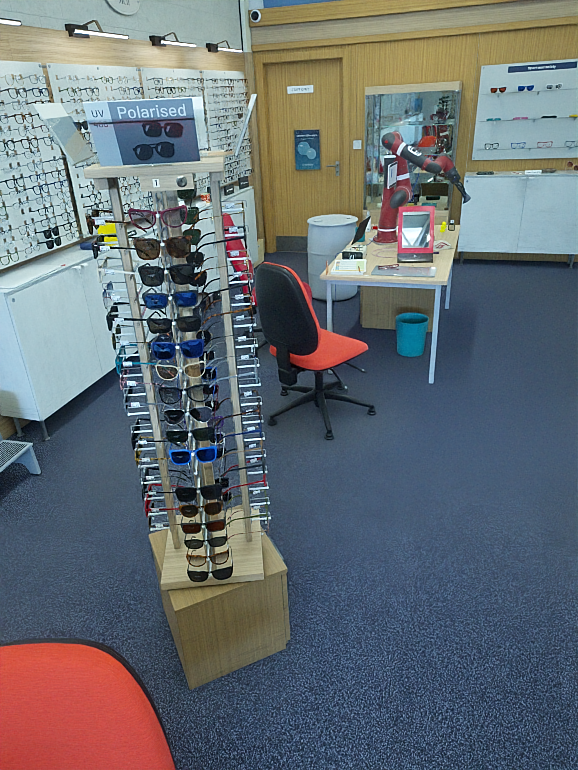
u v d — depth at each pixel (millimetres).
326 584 2329
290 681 1957
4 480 3088
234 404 1725
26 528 2730
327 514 2711
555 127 5703
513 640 2062
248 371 4158
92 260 3602
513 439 3207
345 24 5884
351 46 5963
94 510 2823
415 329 4134
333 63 6151
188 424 1606
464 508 2706
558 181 5662
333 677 1963
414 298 4563
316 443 3262
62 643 960
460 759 1714
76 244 3897
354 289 5468
